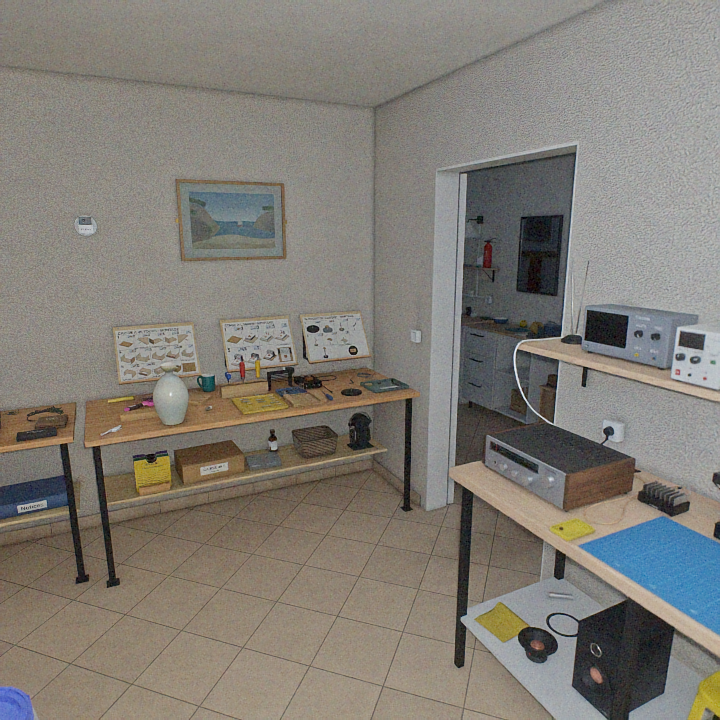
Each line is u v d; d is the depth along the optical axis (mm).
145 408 2895
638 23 1785
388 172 3360
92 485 3140
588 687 1671
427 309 3118
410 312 3292
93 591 2598
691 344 1399
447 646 2246
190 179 3023
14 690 1700
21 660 2169
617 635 1628
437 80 2811
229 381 3379
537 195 4830
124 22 2052
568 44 2047
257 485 3599
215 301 3240
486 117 2502
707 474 1731
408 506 3376
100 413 2814
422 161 3012
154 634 2316
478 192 5554
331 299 3573
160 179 2971
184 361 3105
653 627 1661
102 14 1977
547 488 1683
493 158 2488
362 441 3577
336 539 3048
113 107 2802
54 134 2713
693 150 1667
